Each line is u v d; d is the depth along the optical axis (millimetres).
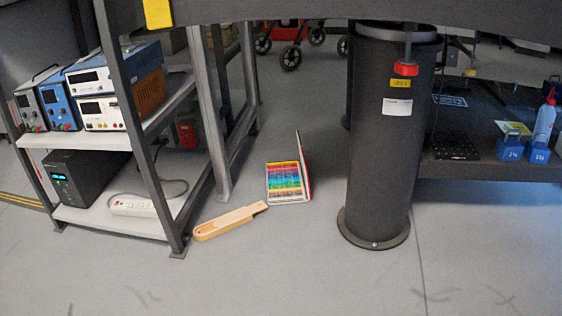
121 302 839
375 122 743
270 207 1153
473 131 979
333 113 1732
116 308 820
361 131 791
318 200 1165
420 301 780
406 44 566
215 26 1177
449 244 929
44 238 1060
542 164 789
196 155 1309
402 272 870
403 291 816
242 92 1837
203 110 1020
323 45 2952
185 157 1303
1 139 1941
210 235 1042
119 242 1045
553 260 772
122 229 975
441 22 454
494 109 1112
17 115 1820
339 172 1293
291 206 1150
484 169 818
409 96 680
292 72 2336
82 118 808
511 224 948
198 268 944
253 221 1100
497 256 851
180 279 911
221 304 835
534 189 1074
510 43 3293
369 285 848
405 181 826
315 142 1496
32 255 981
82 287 877
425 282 828
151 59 839
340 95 1929
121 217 1021
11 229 1099
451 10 437
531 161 799
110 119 791
